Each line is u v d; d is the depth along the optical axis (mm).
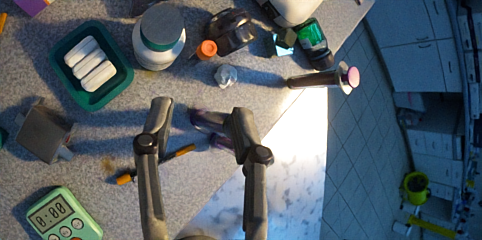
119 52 206
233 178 427
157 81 244
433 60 1453
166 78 248
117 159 229
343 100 1761
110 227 227
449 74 1401
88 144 211
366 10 429
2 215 157
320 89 519
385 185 2358
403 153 2551
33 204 170
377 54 2010
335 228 1918
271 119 323
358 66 1842
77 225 192
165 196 259
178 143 262
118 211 232
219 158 290
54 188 193
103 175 221
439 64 1427
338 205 1886
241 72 294
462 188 2006
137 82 233
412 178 2586
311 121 512
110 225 227
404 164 2619
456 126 1750
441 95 2005
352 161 1912
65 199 187
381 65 2061
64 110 195
